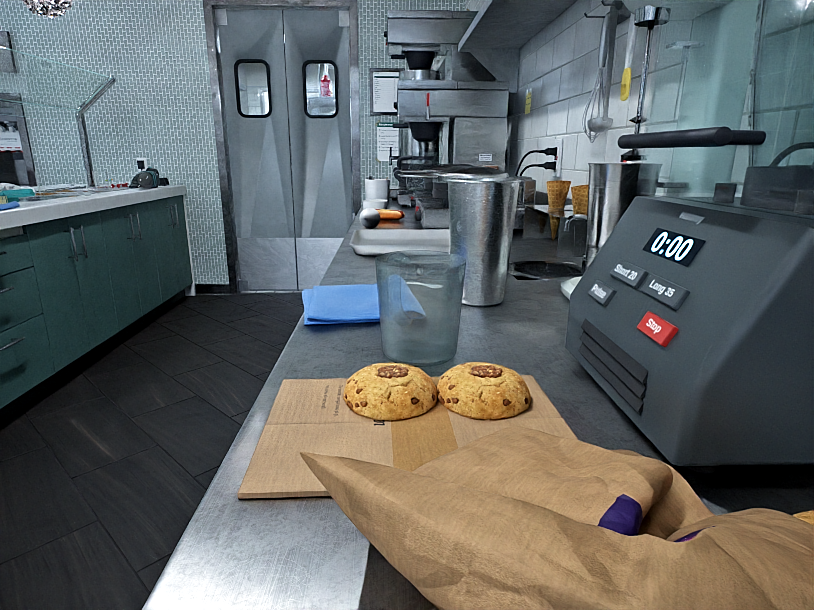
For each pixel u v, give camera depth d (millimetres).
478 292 719
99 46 3624
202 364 2786
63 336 2476
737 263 330
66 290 2500
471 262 707
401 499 223
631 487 272
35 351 2281
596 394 462
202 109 3758
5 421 2185
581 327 487
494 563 197
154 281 3435
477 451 345
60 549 1481
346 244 1224
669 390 340
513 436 358
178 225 3724
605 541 205
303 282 4212
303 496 321
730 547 191
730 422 320
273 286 4215
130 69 3670
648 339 376
